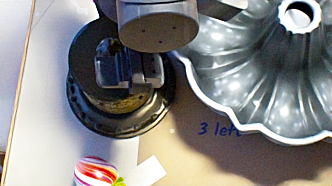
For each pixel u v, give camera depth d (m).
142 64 0.752
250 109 0.907
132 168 0.899
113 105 0.860
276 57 0.886
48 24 0.962
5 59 1.576
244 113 0.900
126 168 0.900
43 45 0.953
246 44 0.924
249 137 0.904
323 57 0.908
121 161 0.903
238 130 0.854
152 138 0.909
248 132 0.854
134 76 0.734
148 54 0.756
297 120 0.899
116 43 0.822
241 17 0.943
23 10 1.609
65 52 0.949
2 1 1.617
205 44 0.931
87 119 0.908
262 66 0.911
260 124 0.808
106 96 0.832
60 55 0.948
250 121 0.900
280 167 0.891
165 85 0.914
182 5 0.636
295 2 0.854
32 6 0.971
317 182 0.884
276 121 0.901
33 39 0.956
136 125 0.898
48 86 0.936
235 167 0.894
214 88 0.910
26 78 0.941
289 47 0.860
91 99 0.870
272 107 0.905
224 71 0.920
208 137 0.906
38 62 0.946
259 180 0.888
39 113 0.926
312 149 0.896
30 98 0.932
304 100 0.907
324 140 0.855
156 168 0.897
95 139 0.912
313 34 0.848
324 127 0.892
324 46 0.895
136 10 0.633
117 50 0.819
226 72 0.919
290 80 0.906
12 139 0.917
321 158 0.893
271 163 0.893
